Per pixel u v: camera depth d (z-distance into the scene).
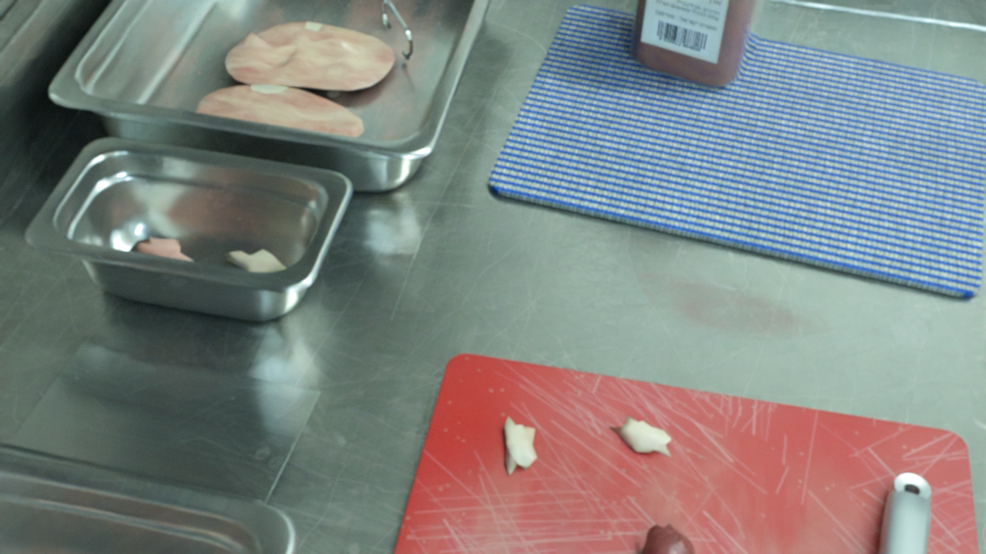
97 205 0.800
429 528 0.668
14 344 0.768
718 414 0.729
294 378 0.757
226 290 0.753
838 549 0.667
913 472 0.705
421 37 1.010
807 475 0.701
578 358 0.776
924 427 0.728
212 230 0.824
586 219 0.866
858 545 0.669
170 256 0.811
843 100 0.964
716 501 0.686
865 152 0.921
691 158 0.909
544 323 0.796
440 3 1.046
